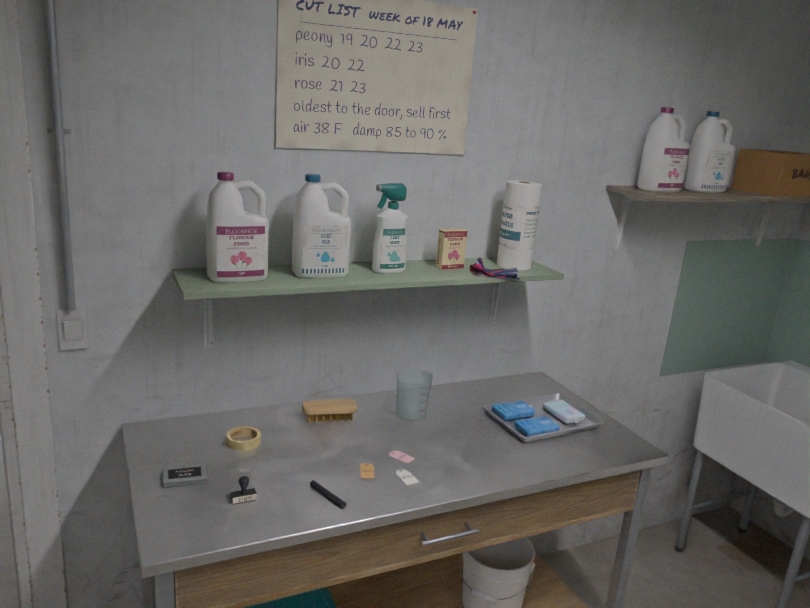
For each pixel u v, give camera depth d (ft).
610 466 6.463
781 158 8.357
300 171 6.545
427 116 6.921
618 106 7.926
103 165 5.798
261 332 6.873
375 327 7.424
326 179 6.680
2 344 5.846
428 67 6.770
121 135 5.788
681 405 10.062
